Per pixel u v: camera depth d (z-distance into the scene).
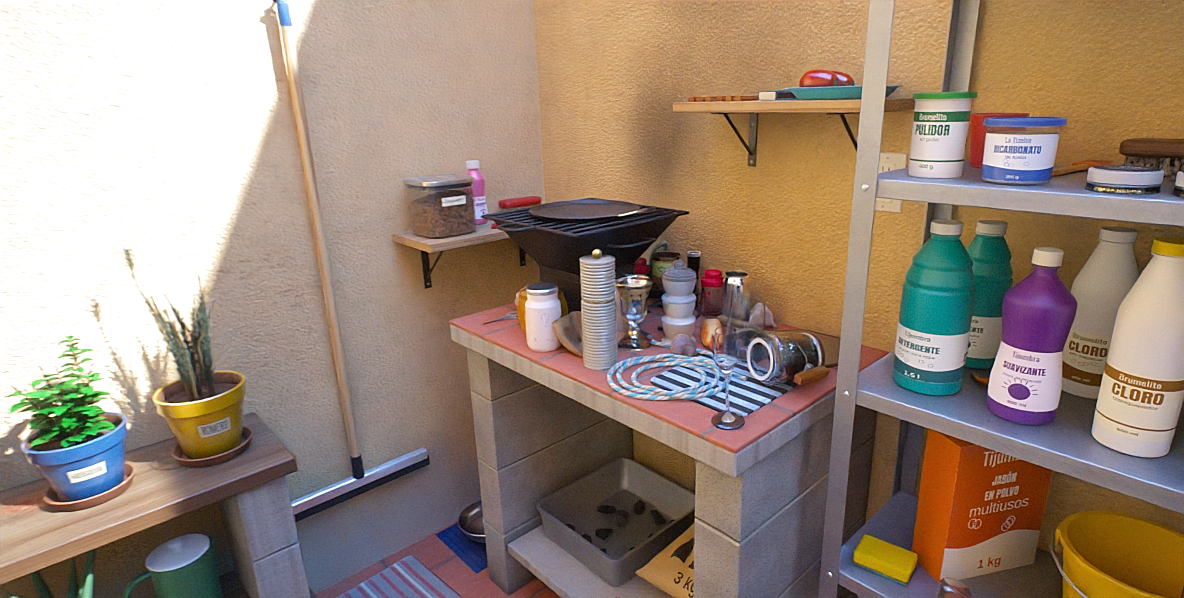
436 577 1.860
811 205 1.405
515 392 1.659
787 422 1.093
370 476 1.813
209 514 1.581
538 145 2.043
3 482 1.297
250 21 1.433
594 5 1.746
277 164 1.529
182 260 1.434
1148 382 0.805
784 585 1.237
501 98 1.916
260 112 1.483
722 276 1.630
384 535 1.937
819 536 1.307
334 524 1.817
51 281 1.286
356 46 1.600
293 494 1.717
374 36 1.625
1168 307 0.780
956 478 1.053
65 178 1.269
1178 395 0.803
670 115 1.638
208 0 1.372
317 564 1.805
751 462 1.032
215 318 1.503
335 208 1.644
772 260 1.510
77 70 1.250
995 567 1.138
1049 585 1.109
